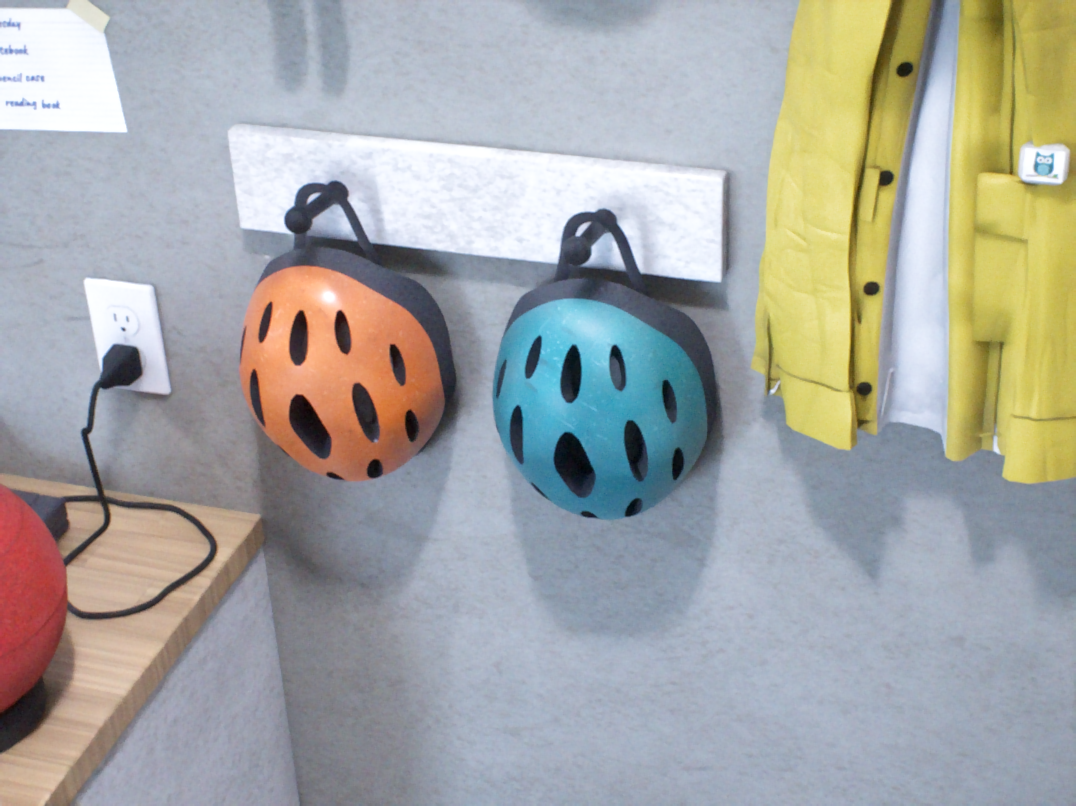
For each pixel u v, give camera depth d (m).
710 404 1.512
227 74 1.538
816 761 1.728
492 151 1.487
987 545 1.548
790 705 1.702
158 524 1.769
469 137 1.499
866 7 1.224
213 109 1.560
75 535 1.759
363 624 1.815
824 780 1.737
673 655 1.714
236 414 1.726
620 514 1.539
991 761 1.664
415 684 1.836
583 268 1.529
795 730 1.716
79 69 1.579
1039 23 1.195
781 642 1.668
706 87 1.413
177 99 1.566
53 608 1.464
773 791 1.763
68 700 1.556
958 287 1.351
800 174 1.347
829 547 1.598
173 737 1.667
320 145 1.521
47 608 1.455
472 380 1.623
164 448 1.776
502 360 1.503
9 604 1.419
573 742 1.811
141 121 1.589
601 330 1.435
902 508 1.555
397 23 1.466
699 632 1.691
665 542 1.650
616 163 1.459
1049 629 1.572
